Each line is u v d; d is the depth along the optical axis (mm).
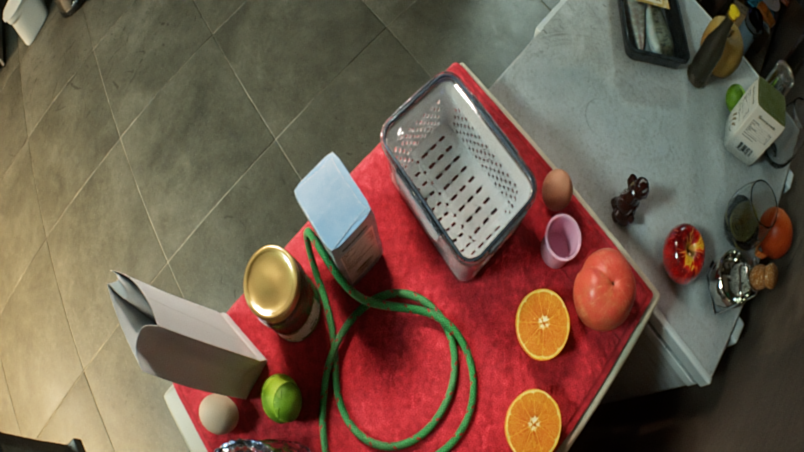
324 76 1811
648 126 768
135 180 1642
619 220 686
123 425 1290
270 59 1841
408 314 572
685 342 633
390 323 567
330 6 1937
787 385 464
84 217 1571
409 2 1945
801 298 551
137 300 350
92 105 1768
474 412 530
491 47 1868
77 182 1627
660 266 679
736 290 592
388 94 1784
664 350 676
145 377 1366
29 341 1345
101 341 1394
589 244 606
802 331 498
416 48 1861
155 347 341
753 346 638
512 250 602
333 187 488
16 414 1211
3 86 1830
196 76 1815
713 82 808
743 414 542
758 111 645
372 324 566
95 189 1619
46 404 1261
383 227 611
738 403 577
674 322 646
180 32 1903
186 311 399
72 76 1835
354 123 1739
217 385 447
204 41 1880
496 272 592
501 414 529
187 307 415
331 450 509
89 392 1314
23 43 1940
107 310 1441
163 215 1591
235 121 1738
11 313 1375
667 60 788
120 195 1614
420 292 582
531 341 530
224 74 1817
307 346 554
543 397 506
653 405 933
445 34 1887
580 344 558
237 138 1712
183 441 1300
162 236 1562
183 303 417
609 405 1245
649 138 759
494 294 582
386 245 603
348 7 1935
